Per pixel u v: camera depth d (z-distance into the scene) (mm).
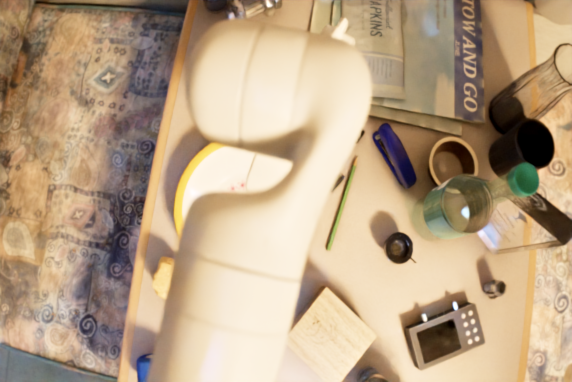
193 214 203
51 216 938
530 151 665
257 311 190
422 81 710
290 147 214
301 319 588
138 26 1026
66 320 903
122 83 1000
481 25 732
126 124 980
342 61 201
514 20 745
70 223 939
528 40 738
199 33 733
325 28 407
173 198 683
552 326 903
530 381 880
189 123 704
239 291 187
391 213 680
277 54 201
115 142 970
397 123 706
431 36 726
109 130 976
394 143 646
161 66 1009
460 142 664
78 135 970
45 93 987
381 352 643
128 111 987
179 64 724
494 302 655
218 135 221
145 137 976
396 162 650
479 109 700
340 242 672
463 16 734
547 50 921
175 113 707
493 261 667
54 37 1016
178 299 194
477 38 727
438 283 661
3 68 952
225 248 189
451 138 664
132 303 655
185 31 735
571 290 910
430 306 655
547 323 905
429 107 702
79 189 948
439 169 693
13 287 907
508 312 652
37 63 1001
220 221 193
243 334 187
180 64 724
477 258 668
